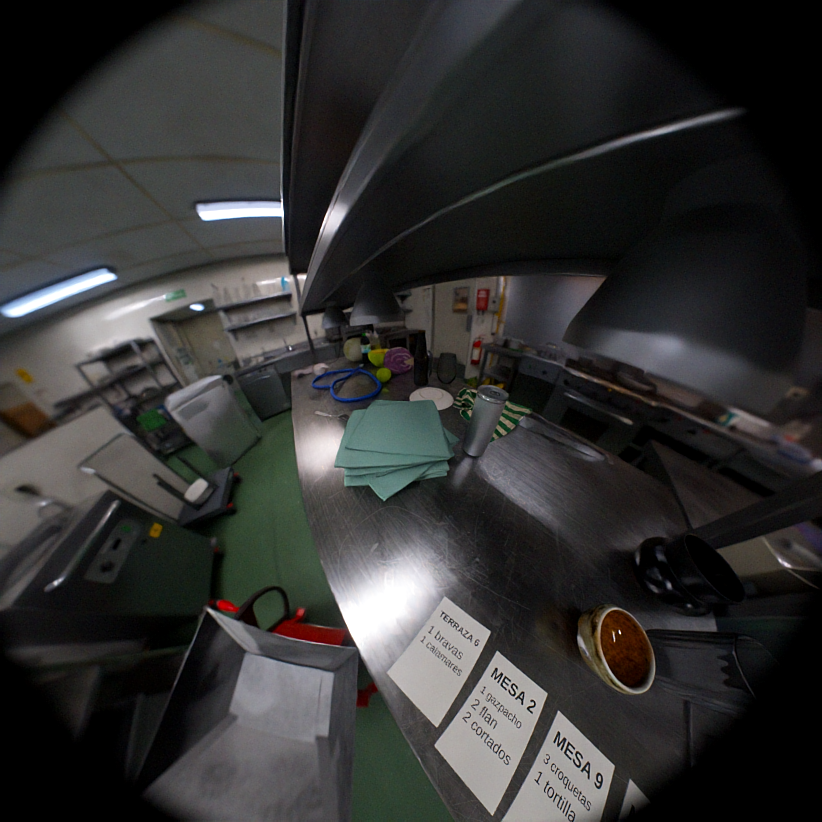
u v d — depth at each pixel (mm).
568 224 71
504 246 155
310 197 225
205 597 308
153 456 543
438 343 2949
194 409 893
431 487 266
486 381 1790
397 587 140
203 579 361
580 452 271
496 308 1683
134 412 884
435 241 171
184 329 2205
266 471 1260
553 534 156
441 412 466
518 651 61
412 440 281
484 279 1646
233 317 1515
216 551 538
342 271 281
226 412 1208
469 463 302
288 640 166
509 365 1927
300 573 618
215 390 1074
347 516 225
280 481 1178
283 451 1501
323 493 260
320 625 383
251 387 1709
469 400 443
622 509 139
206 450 1006
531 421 353
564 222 71
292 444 1596
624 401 614
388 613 114
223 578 476
